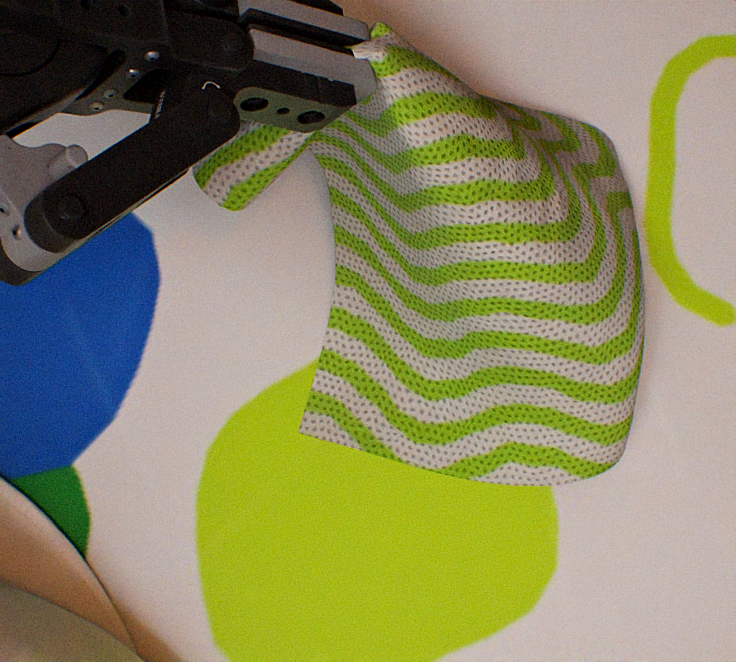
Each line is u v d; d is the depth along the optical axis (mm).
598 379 467
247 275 511
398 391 494
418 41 540
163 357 502
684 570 478
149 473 490
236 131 359
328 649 471
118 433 494
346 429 492
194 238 516
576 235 451
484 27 541
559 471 480
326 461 490
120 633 469
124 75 358
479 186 423
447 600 476
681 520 483
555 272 446
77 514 485
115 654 435
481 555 480
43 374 501
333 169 477
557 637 472
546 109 531
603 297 460
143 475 489
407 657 470
